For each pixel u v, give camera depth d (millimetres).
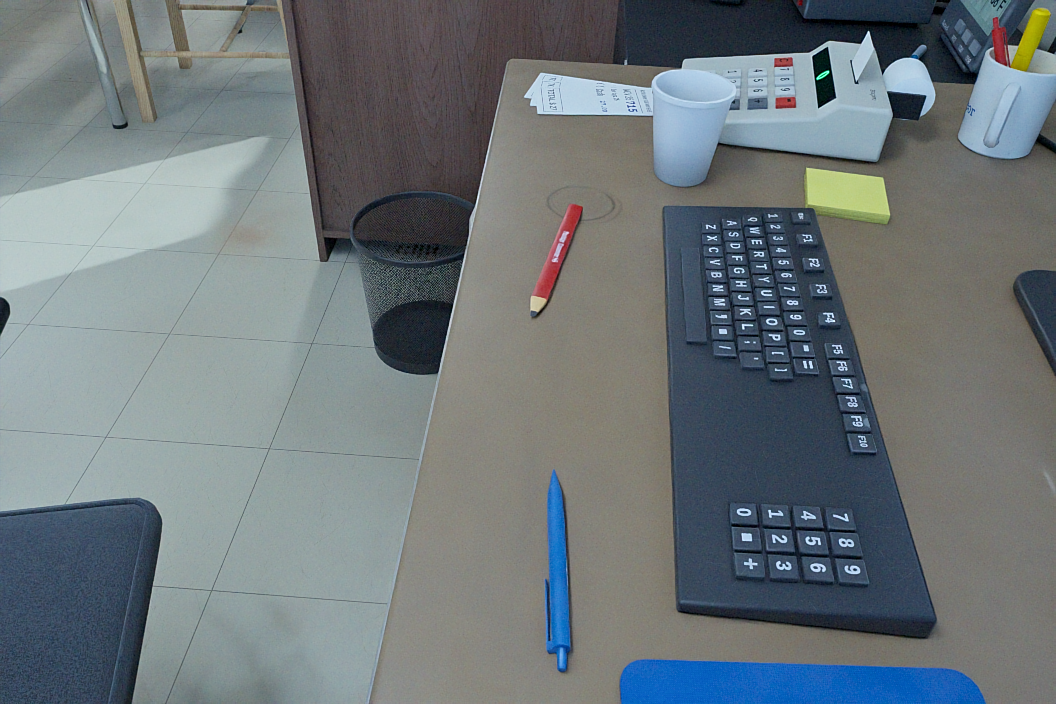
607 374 644
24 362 1745
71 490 1495
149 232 2124
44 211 2183
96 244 2077
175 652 1269
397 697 445
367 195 1940
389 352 1798
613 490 557
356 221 1664
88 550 848
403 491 1517
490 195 841
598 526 534
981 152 937
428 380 1741
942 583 510
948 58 1251
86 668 757
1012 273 764
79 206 2207
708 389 617
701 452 570
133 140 2491
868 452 561
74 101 2676
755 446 572
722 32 1304
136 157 2414
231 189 2296
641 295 722
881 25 1349
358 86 1776
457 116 1804
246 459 1563
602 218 814
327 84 1778
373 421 1647
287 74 2884
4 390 1681
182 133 2534
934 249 790
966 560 523
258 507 1480
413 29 1693
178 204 2229
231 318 1875
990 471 580
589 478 564
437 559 512
